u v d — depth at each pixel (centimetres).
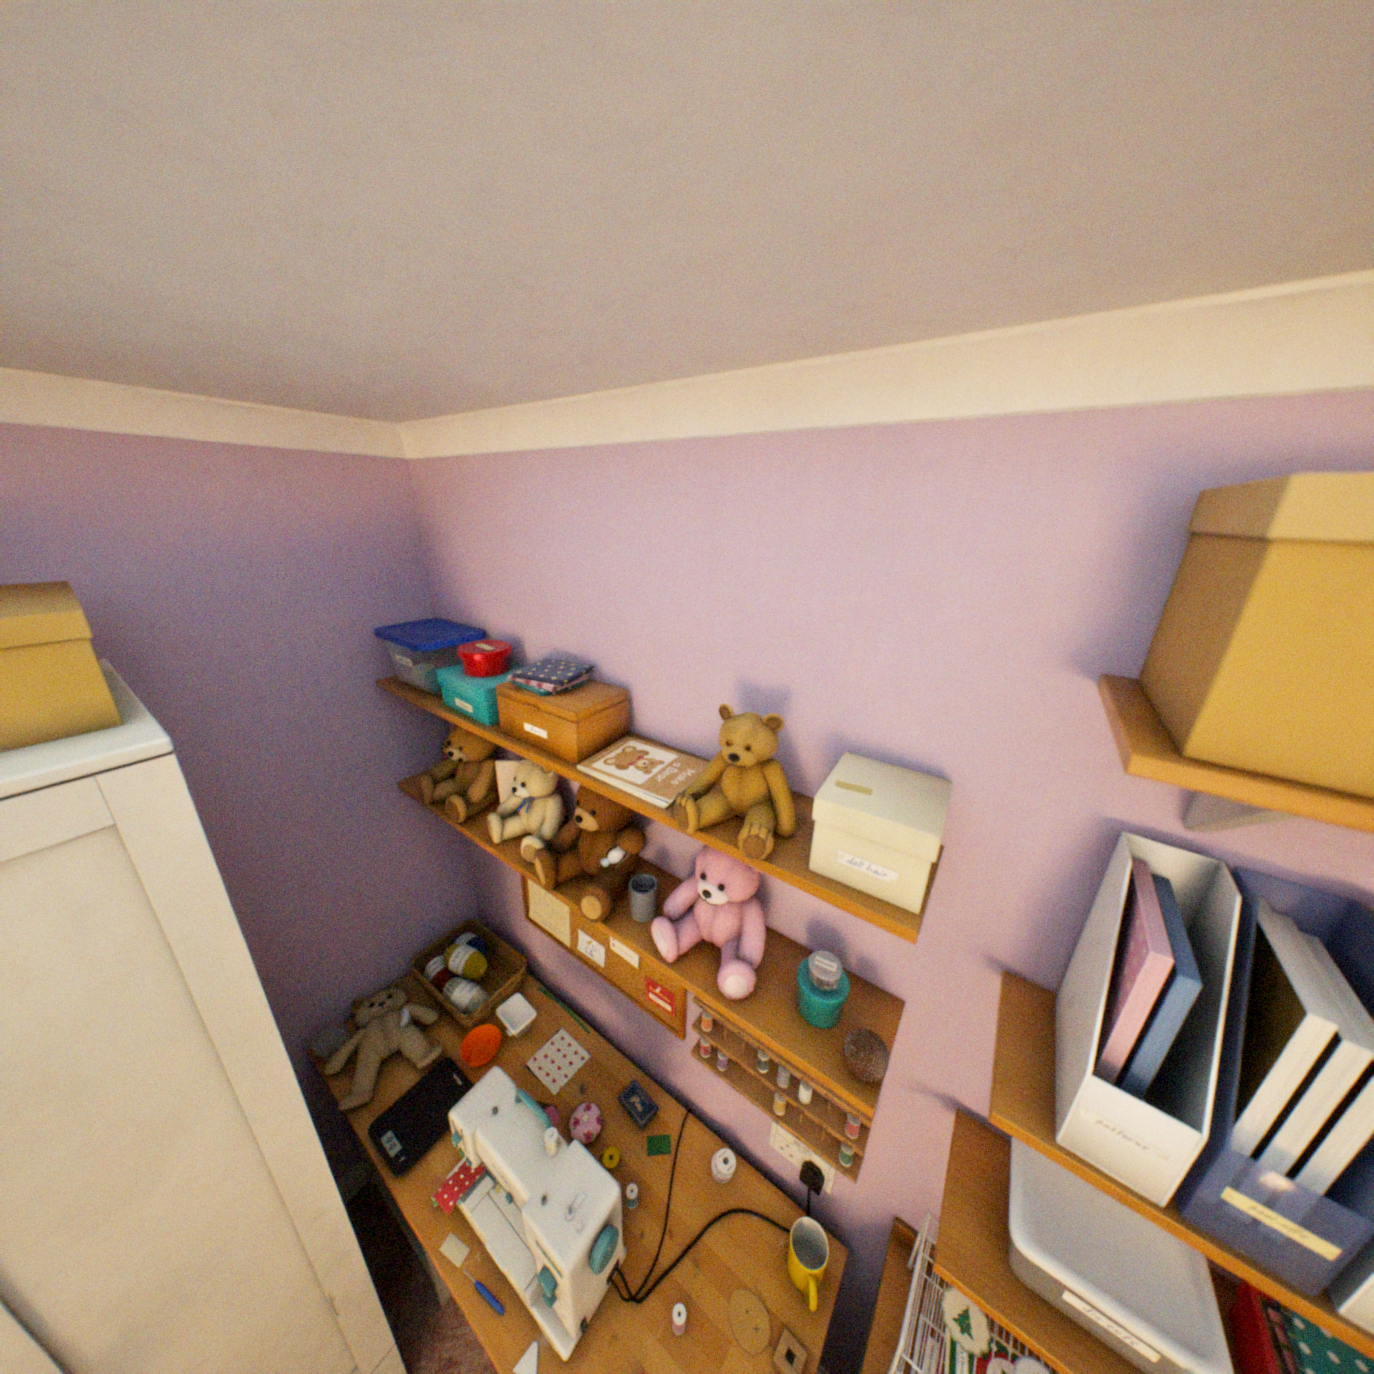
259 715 116.5
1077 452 52.7
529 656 122.0
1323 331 40.8
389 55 21.5
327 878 137.3
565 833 109.7
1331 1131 40.1
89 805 58.5
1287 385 43.1
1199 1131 43.6
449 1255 102.4
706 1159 118.7
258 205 32.8
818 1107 97.6
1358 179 27.8
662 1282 99.7
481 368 71.1
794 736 82.8
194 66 22.3
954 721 67.2
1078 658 57.3
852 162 27.4
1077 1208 62.7
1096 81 22.0
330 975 143.8
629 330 54.4
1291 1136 41.7
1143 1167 46.6
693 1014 120.7
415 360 67.9
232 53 21.6
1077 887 63.6
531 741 99.0
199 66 22.3
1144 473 50.1
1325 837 49.3
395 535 132.7
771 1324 94.8
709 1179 115.1
